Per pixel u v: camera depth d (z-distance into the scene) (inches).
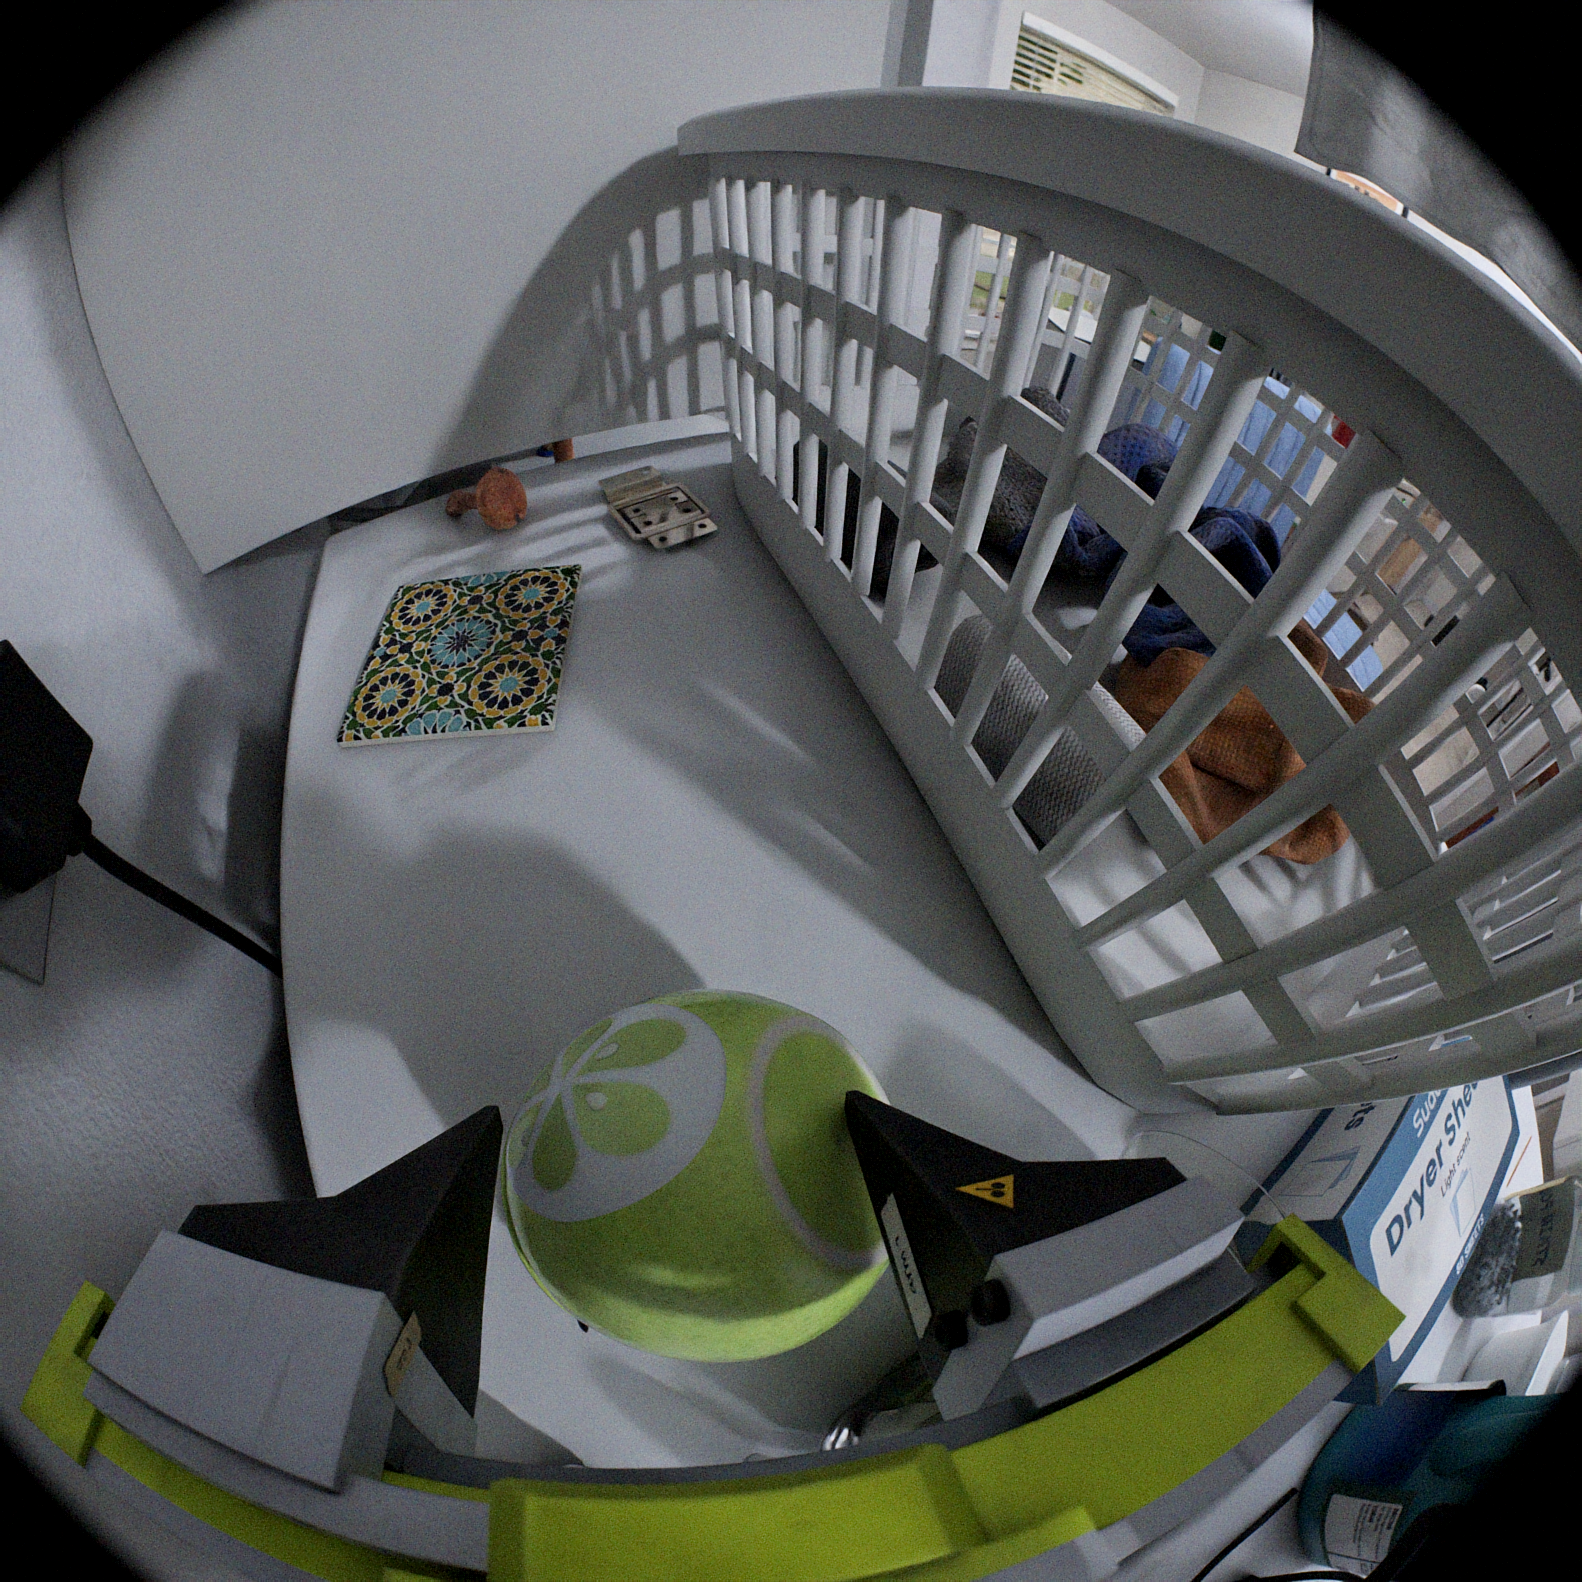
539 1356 5.26
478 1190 3.40
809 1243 3.47
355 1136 6.36
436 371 10.31
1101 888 8.64
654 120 6.71
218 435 8.36
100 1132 4.43
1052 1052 7.61
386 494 31.20
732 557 12.21
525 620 10.66
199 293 5.22
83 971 5.30
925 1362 2.78
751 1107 3.88
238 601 13.02
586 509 13.01
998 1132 7.06
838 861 8.89
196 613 10.65
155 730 8.69
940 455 15.07
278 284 6.37
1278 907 8.63
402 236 7.06
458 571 11.78
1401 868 2.39
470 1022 7.36
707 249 10.13
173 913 8.36
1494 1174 3.65
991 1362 2.11
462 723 9.42
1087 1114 7.16
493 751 9.48
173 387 6.59
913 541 6.89
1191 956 8.13
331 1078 6.70
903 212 3.92
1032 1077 7.43
